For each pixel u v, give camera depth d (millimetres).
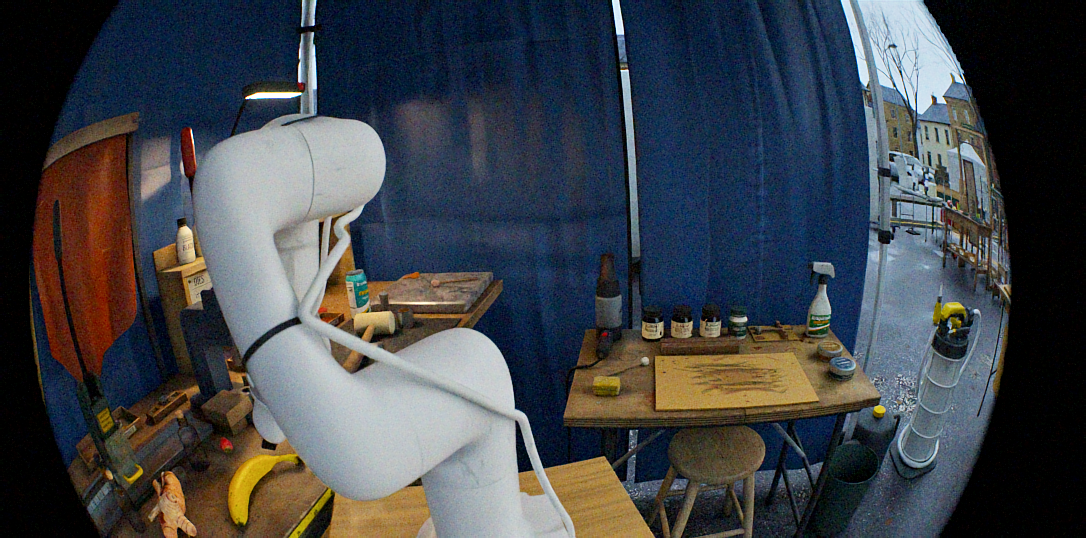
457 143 1510
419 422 282
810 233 1333
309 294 261
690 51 1260
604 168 1435
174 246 910
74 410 532
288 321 252
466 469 342
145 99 796
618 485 576
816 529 1215
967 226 2995
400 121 1509
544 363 1651
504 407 334
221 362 795
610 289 1342
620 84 1352
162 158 919
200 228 268
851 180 1242
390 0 1397
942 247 4440
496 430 346
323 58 1495
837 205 1280
